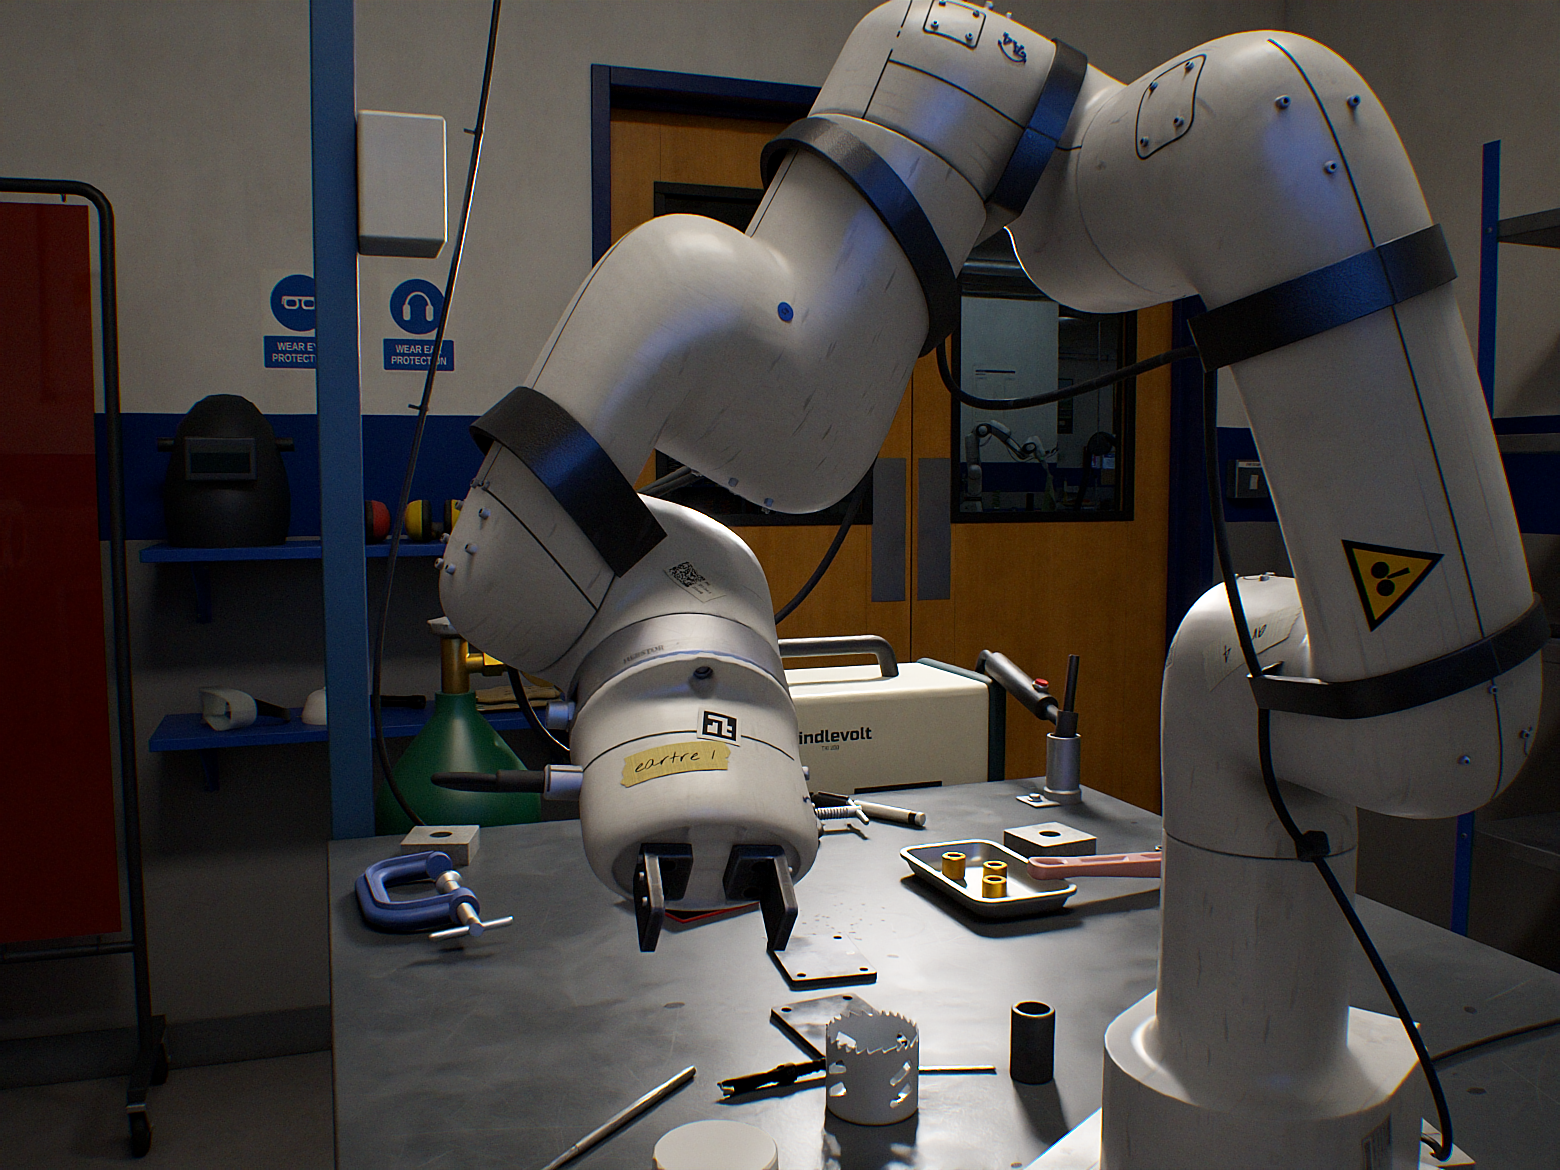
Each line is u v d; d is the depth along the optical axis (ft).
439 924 3.195
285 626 8.507
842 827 4.135
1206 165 1.269
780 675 1.425
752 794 1.274
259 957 8.617
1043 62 1.526
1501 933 9.039
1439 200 9.355
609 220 8.971
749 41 9.240
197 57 8.034
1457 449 1.292
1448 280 1.285
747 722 1.356
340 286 3.894
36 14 7.701
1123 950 3.035
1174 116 1.299
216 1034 8.542
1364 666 1.335
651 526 1.417
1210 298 1.313
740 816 1.256
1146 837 3.997
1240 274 1.273
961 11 1.505
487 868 3.696
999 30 1.509
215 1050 8.547
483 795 4.403
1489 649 1.310
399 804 4.116
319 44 3.814
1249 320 1.275
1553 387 8.521
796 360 1.445
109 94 7.881
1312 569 1.332
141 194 7.994
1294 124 1.240
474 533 1.414
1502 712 1.341
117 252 7.977
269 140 8.222
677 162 9.515
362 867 3.698
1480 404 1.319
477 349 8.780
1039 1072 2.356
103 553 8.095
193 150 8.074
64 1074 8.234
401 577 8.735
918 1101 2.277
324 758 8.660
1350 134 1.247
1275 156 1.242
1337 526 1.301
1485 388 7.413
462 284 8.710
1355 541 1.299
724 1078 2.391
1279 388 1.286
